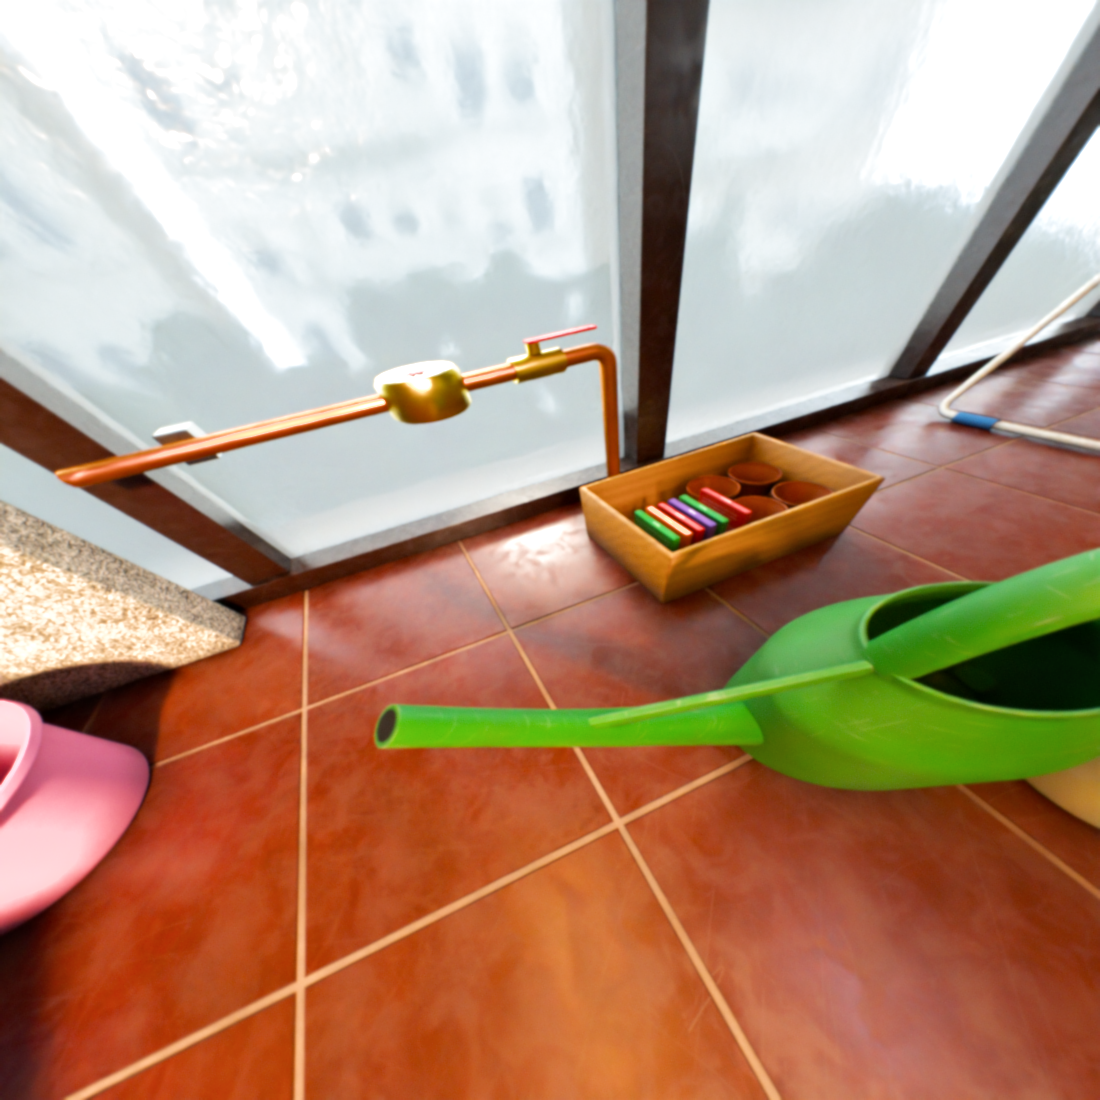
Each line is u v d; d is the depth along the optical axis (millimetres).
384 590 556
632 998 232
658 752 337
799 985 227
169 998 259
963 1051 203
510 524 644
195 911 294
